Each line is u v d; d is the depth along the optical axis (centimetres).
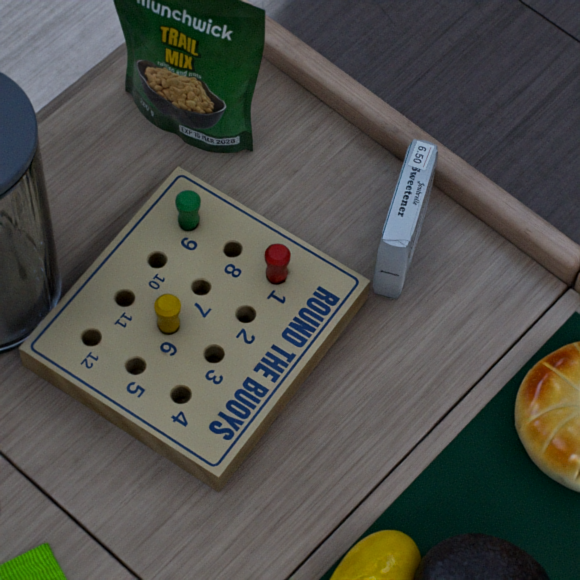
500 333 115.7
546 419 108.4
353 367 113.9
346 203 120.5
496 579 98.7
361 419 112.0
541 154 211.4
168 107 120.4
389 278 114.2
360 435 111.4
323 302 113.6
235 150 122.1
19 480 108.8
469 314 116.3
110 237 118.3
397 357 114.4
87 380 109.9
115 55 129.3
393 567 101.2
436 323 115.9
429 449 111.1
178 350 111.3
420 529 108.2
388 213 111.9
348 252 118.4
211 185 120.8
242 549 107.1
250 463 110.1
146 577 105.9
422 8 222.4
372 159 122.5
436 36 220.1
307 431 111.4
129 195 120.1
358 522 108.3
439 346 115.0
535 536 108.3
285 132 123.4
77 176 120.7
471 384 113.6
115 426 111.0
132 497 108.6
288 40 124.8
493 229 120.0
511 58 218.8
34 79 214.1
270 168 121.7
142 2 113.9
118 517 107.8
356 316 115.9
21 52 216.2
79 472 109.3
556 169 210.3
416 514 108.7
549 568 107.2
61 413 111.3
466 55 218.7
